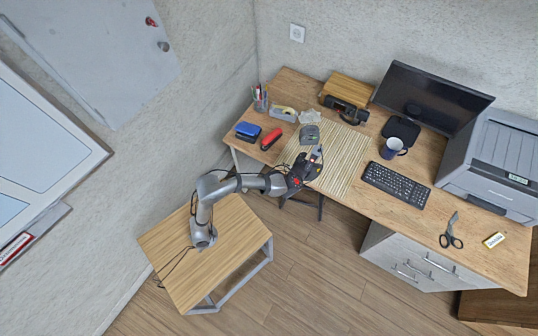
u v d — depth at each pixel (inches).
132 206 49.16
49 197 33.97
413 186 46.43
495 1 35.75
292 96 57.90
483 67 42.04
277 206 75.86
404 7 40.96
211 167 69.93
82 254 44.20
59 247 39.69
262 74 69.23
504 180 38.81
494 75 42.20
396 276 65.52
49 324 45.76
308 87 59.28
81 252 43.80
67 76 26.75
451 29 40.20
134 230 53.15
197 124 55.20
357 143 51.85
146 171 47.99
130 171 44.53
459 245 42.54
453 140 49.11
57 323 47.25
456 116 43.41
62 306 46.21
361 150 51.05
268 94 58.10
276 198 77.08
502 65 40.71
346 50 51.24
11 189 30.00
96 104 30.47
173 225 44.84
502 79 42.12
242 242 43.53
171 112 46.62
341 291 65.32
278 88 59.03
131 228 52.01
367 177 47.34
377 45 47.42
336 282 66.27
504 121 44.04
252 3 53.52
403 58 46.89
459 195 45.58
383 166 48.52
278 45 58.94
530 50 37.94
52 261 39.88
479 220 44.60
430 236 43.13
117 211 46.36
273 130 50.91
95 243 45.51
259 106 56.21
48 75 28.46
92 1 25.86
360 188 47.12
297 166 38.63
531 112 43.92
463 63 42.91
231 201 47.04
